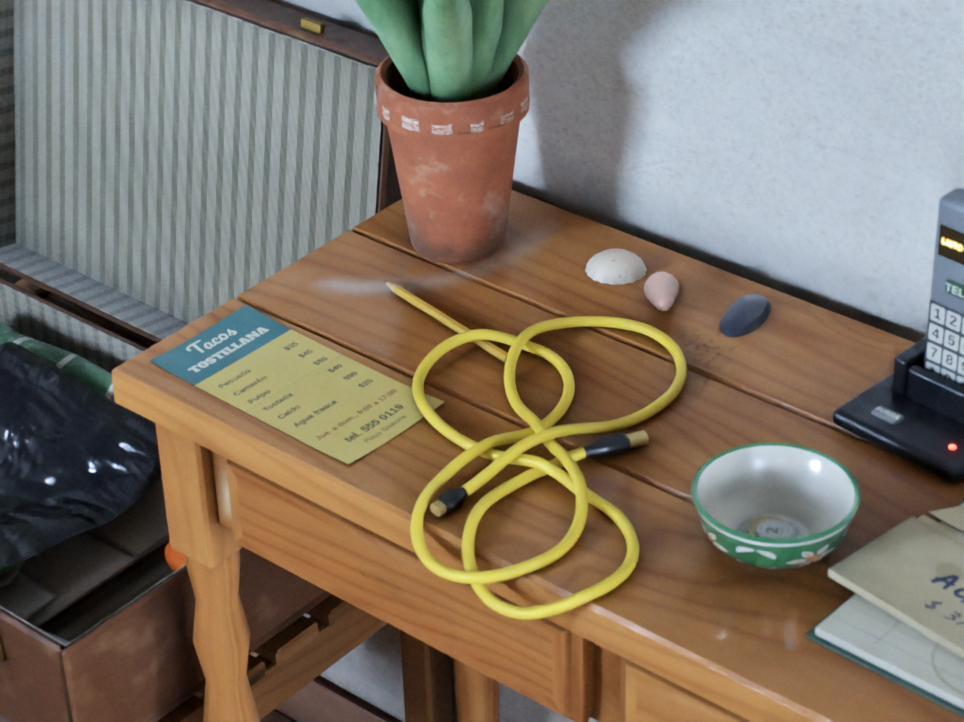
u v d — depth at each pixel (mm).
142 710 2016
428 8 1682
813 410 1708
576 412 1714
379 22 1763
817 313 1817
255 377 1761
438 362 1774
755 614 1518
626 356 1774
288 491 1716
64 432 2210
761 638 1498
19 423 2214
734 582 1545
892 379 1714
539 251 1906
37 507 2162
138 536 2203
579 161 1966
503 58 1814
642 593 1538
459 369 1765
